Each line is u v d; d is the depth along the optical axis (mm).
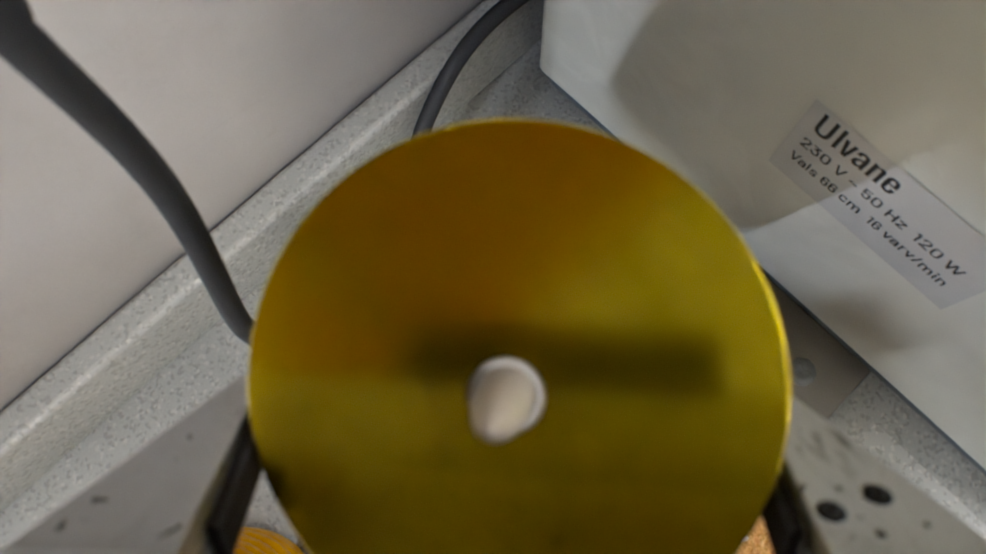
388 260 100
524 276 98
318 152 287
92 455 299
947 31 154
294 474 105
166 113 221
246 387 116
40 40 102
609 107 298
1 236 207
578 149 96
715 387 96
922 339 243
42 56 103
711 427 96
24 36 98
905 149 188
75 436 291
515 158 97
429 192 99
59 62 106
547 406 99
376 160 99
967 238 193
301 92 263
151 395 304
